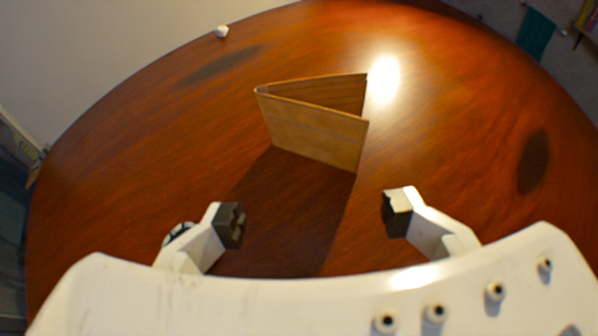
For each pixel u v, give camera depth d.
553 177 0.173
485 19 0.833
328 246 0.196
